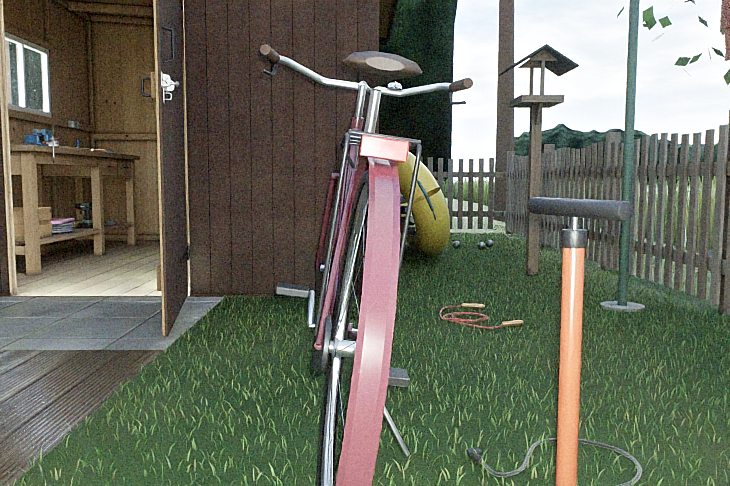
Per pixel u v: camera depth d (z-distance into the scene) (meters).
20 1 5.386
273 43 3.533
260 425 1.764
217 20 3.518
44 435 1.682
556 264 5.011
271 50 1.822
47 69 5.795
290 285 1.820
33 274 4.444
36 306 3.379
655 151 3.895
